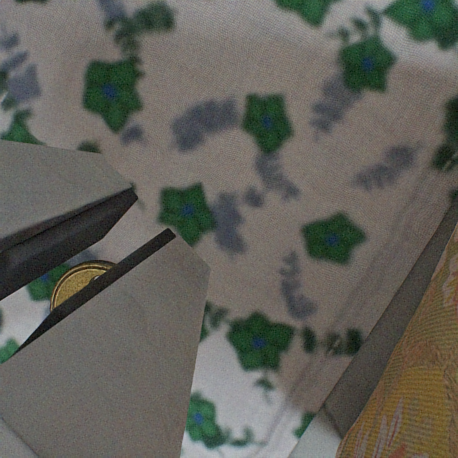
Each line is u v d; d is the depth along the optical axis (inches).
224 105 5.32
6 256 2.60
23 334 6.50
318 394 5.74
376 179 5.13
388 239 5.22
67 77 5.66
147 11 5.31
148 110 5.52
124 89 5.54
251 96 5.24
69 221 3.08
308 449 5.95
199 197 5.59
